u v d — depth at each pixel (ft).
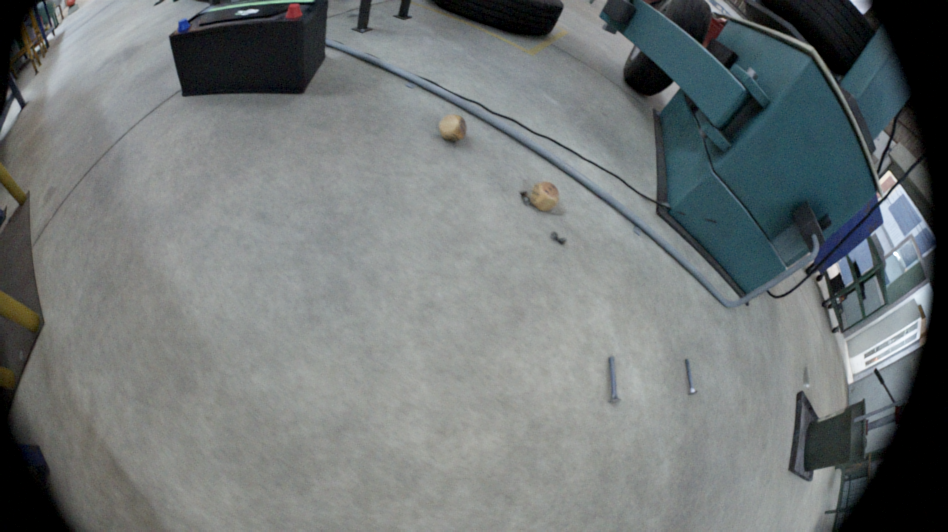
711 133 1.563
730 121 1.486
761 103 1.138
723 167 1.603
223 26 1.208
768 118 1.126
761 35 1.180
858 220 1.981
